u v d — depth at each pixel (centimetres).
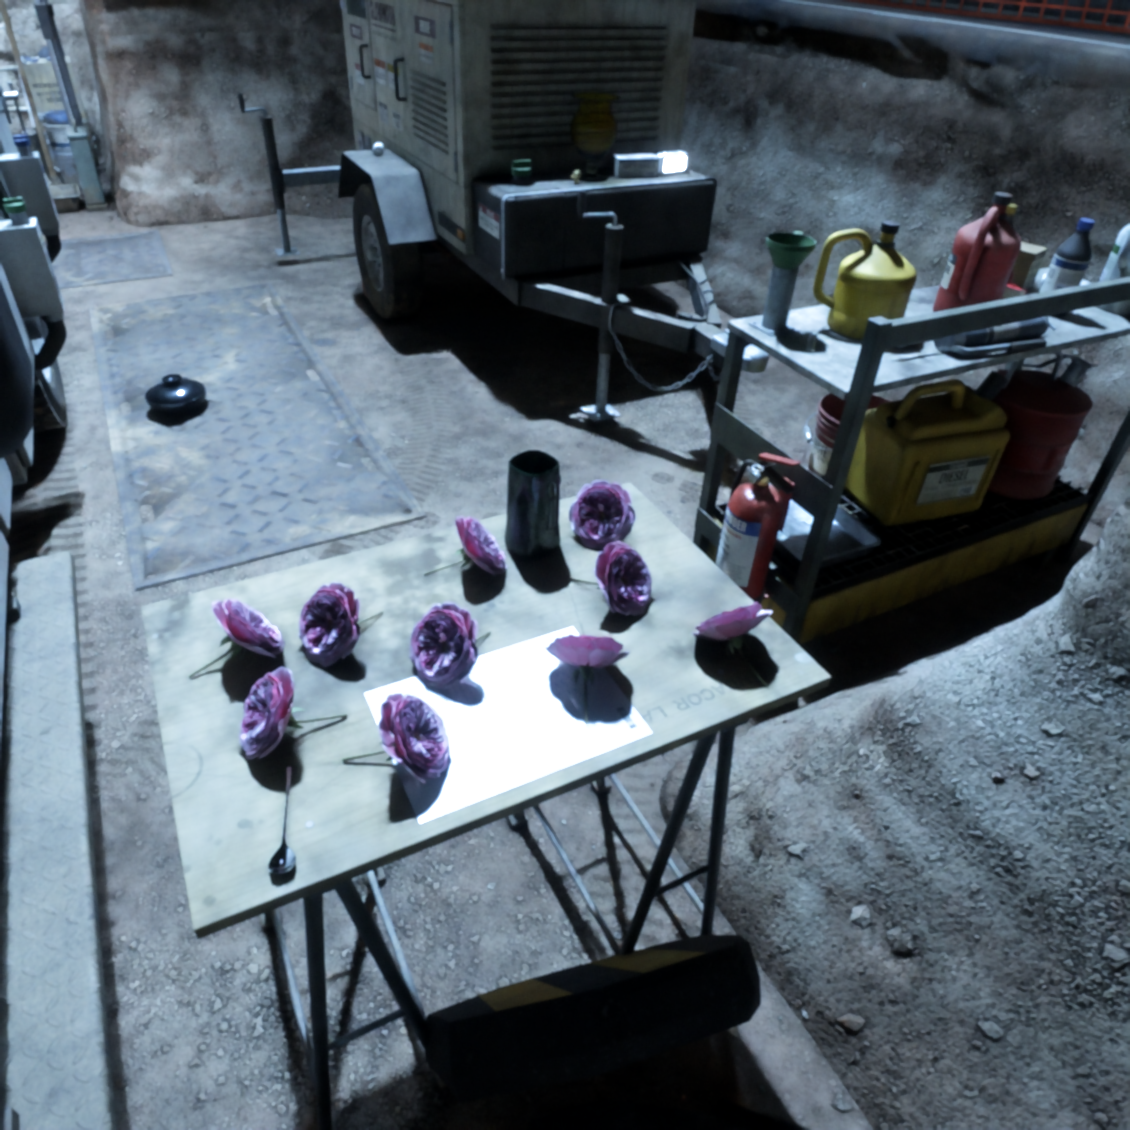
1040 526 240.7
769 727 186.7
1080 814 122.7
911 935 138.0
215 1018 144.9
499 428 319.8
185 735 95.2
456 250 357.5
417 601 115.5
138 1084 135.8
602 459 303.7
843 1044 141.2
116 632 222.2
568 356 375.9
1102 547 122.0
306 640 105.7
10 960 112.4
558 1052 102.8
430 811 88.2
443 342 383.5
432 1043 120.2
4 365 37.9
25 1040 104.3
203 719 97.2
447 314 411.3
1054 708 127.3
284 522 264.7
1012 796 130.5
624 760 94.8
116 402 325.7
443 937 158.5
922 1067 131.4
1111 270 210.4
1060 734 126.4
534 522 119.5
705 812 172.9
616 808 183.4
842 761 157.2
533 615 114.0
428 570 121.1
